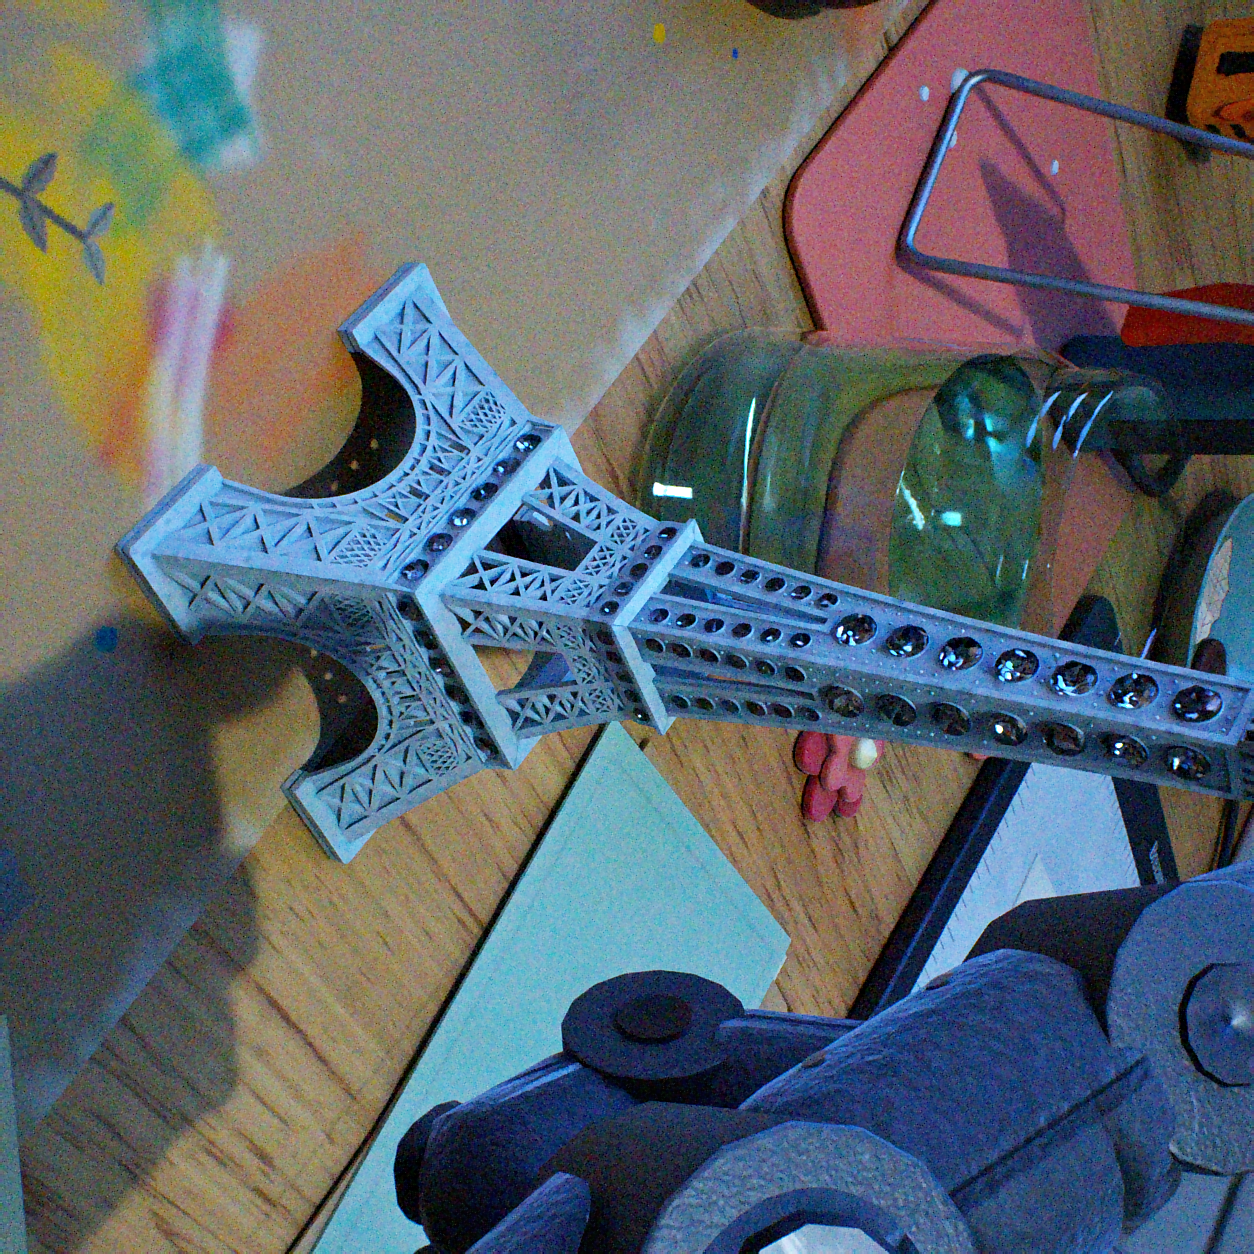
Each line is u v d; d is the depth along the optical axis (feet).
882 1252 0.303
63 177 0.768
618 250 1.083
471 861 1.078
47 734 0.813
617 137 1.063
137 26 0.784
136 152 0.795
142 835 0.867
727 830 1.312
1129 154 1.677
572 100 1.025
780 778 1.361
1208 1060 0.345
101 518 0.815
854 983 1.524
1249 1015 0.351
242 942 0.937
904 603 0.752
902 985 1.535
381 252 0.926
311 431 0.909
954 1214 0.313
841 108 1.261
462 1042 1.087
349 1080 1.024
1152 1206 0.344
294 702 0.933
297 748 0.941
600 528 0.844
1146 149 1.707
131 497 0.827
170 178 0.812
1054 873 1.772
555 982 1.154
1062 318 1.597
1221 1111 0.345
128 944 0.873
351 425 0.931
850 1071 0.338
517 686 0.961
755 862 1.353
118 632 0.834
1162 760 0.674
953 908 1.592
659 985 0.480
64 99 0.762
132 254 0.803
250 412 0.875
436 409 0.887
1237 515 2.015
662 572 0.808
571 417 1.076
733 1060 0.448
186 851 0.892
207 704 0.886
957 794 1.624
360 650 0.857
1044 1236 0.326
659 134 1.095
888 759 1.501
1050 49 1.483
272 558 0.827
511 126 0.988
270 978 0.958
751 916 1.342
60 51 0.756
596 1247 0.309
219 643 0.885
